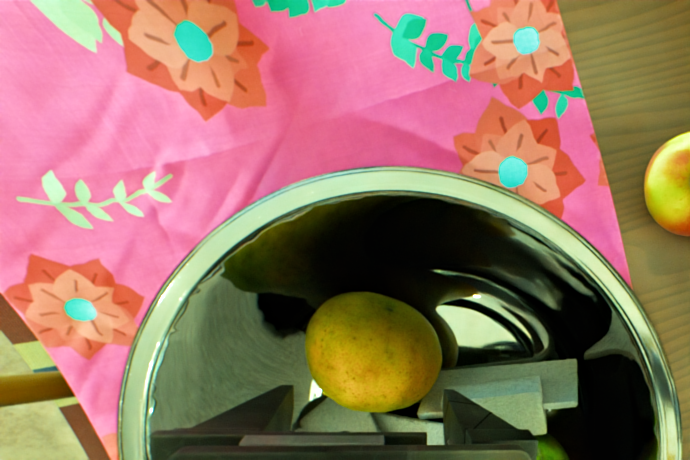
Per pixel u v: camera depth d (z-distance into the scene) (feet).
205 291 0.845
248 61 1.120
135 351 0.830
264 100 1.131
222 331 0.943
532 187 1.176
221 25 1.111
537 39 1.128
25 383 2.062
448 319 1.211
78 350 1.197
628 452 1.033
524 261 1.010
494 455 0.553
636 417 0.979
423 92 1.137
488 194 0.808
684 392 1.262
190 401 0.934
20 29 1.115
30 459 3.746
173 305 0.821
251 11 1.107
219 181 1.154
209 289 0.849
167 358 0.855
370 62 1.126
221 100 1.130
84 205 1.157
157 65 1.120
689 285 1.222
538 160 1.167
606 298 0.843
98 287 1.183
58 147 1.142
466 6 1.114
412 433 0.583
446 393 0.856
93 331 1.195
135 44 1.116
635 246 1.205
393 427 1.115
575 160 1.169
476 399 1.009
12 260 1.167
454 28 1.120
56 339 1.191
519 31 1.124
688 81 1.153
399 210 0.884
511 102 1.147
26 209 1.158
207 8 1.107
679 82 1.152
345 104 1.137
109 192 1.154
